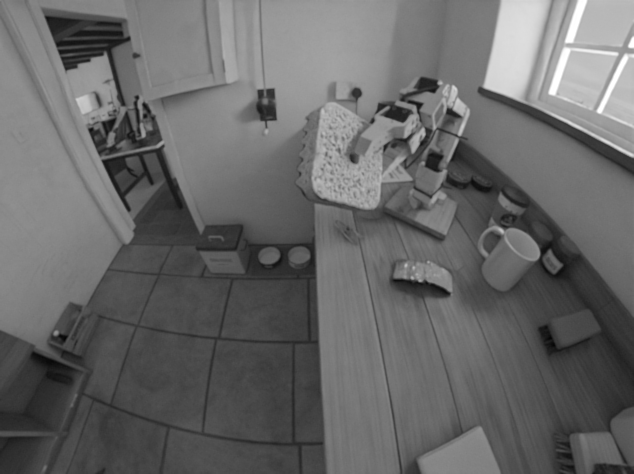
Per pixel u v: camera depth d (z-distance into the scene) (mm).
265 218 1460
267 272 1430
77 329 773
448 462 138
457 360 252
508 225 424
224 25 605
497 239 443
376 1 664
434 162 399
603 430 115
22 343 403
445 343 275
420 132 263
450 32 692
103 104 3051
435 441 172
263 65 816
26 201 615
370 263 394
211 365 943
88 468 371
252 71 855
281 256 1540
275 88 924
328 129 207
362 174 240
